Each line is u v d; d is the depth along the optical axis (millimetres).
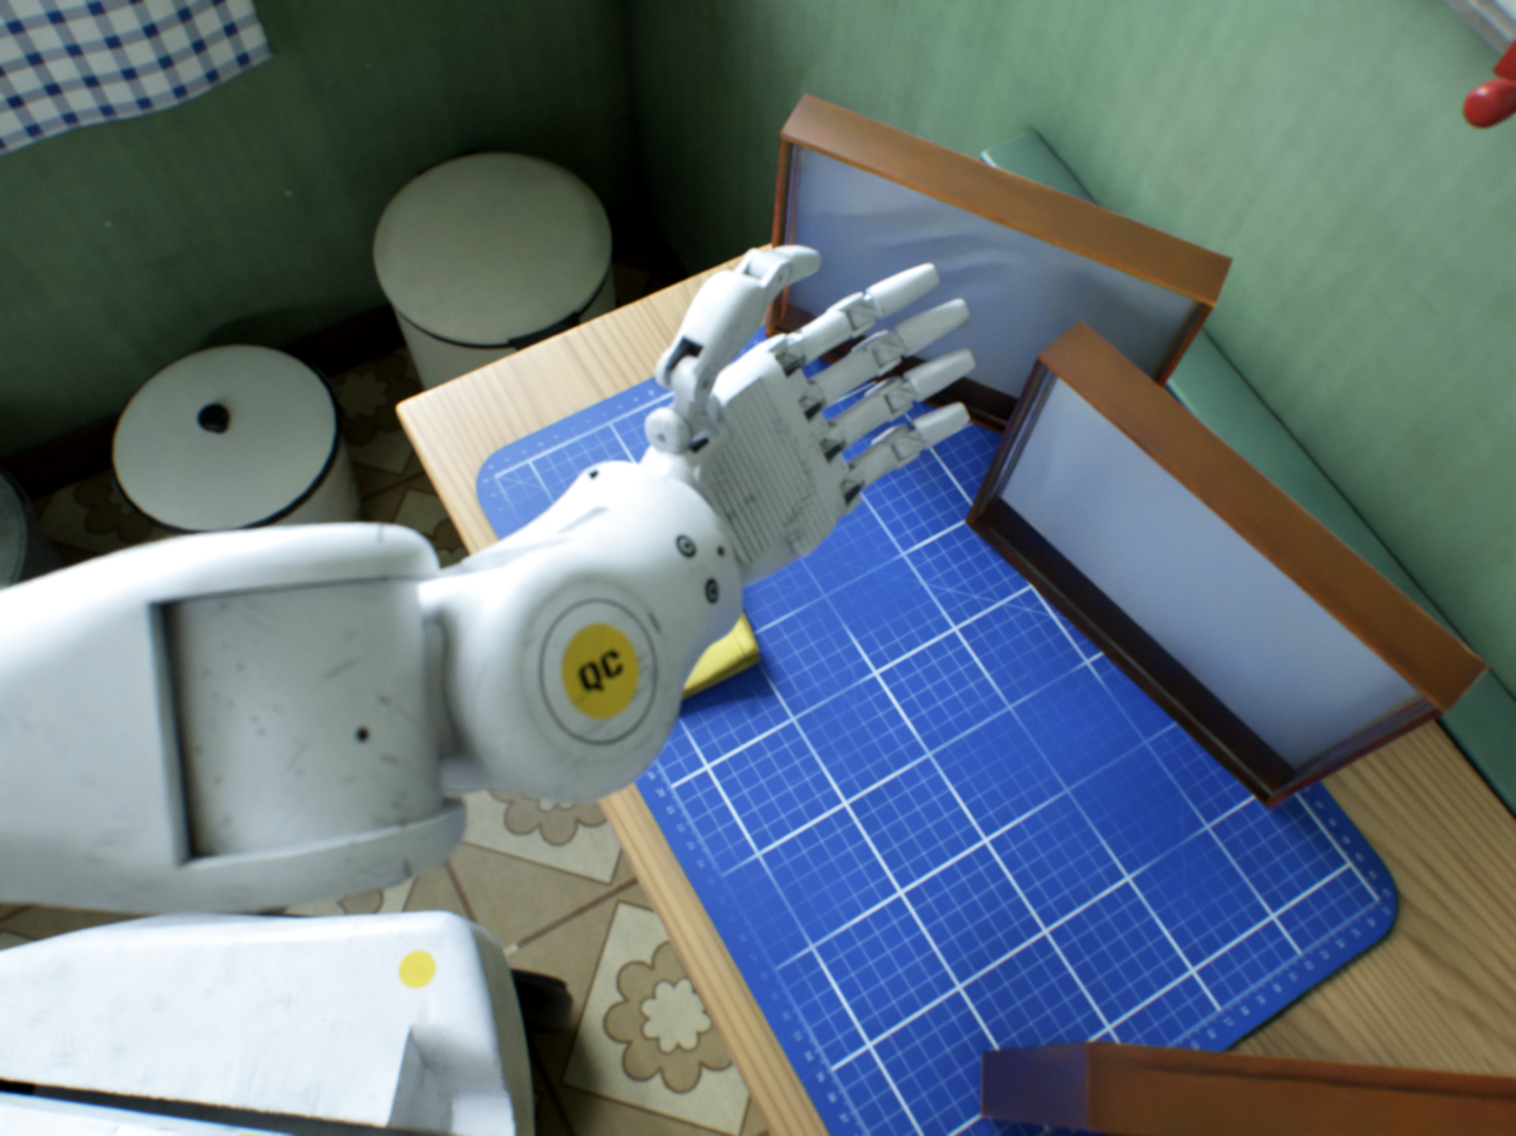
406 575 327
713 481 441
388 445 1574
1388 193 561
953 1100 537
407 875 321
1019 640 629
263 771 306
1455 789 607
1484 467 582
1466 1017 562
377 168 1364
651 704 369
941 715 611
